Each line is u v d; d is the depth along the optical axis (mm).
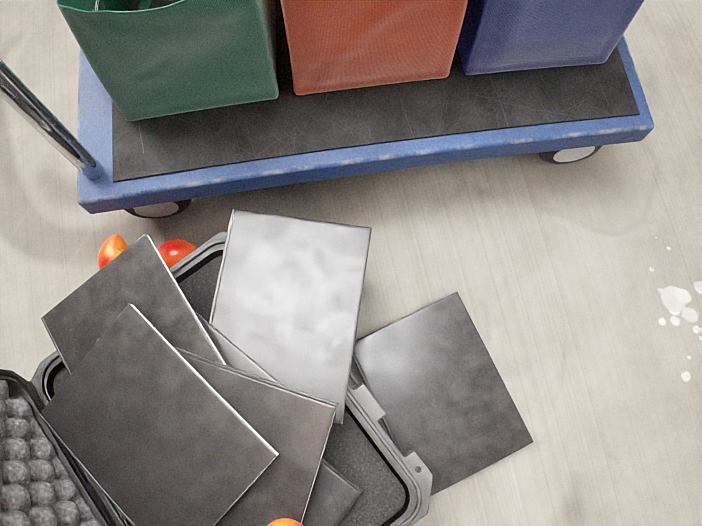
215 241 742
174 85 693
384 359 832
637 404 826
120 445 627
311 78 720
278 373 689
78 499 640
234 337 700
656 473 801
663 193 907
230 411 614
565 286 869
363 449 696
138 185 729
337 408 678
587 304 862
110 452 628
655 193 906
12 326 850
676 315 858
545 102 756
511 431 808
